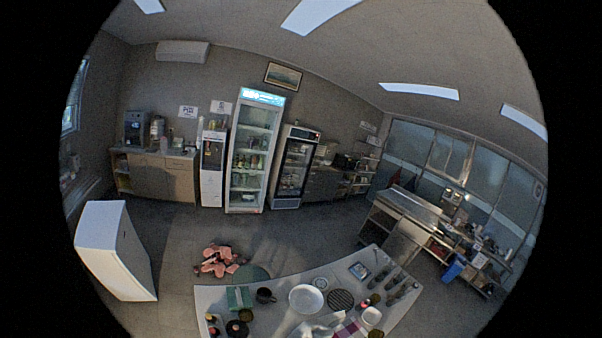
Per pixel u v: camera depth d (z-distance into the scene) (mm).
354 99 3246
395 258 1524
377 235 2224
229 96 2092
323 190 3037
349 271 891
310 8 773
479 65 389
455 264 1133
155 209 1457
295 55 1943
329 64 2006
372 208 2001
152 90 1348
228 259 1315
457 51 484
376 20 717
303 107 2770
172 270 857
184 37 1192
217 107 2064
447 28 357
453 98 1159
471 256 1109
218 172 1985
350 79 2397
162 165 1497
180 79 1566
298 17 934
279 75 2313
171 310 442
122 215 468
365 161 4261
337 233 2424
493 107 606
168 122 1715
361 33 983
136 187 1301
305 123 2920
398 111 3233
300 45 1575
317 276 815
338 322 479
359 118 3532
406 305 534
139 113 1118
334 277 824
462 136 1937
